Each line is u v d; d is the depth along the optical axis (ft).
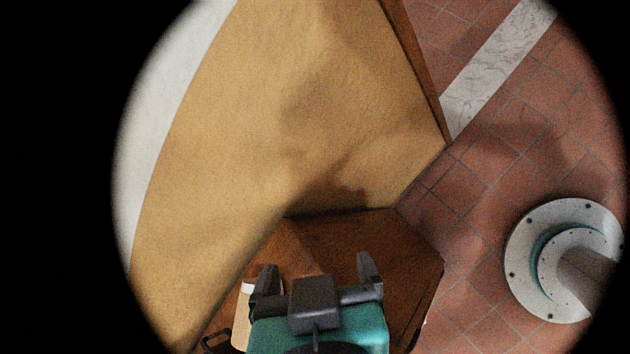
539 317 2.827
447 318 3.490
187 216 0.983
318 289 0.498
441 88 3.684
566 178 2.905
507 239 3.153
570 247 2.495
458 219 3.502
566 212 2.772
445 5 3.683
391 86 1.416
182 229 1.009
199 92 0.677
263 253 1.499
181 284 1.272
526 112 3.149
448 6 3.660
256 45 0.704
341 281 1.409
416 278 2.156
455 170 3.550
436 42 3.738
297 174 1.379
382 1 0.883
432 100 1.922
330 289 0.498
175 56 0.551
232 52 0.666
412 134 2.218
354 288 0.593
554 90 2.985
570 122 2.893
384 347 0.472
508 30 3.254
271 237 1.473
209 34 0.580
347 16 0.856
